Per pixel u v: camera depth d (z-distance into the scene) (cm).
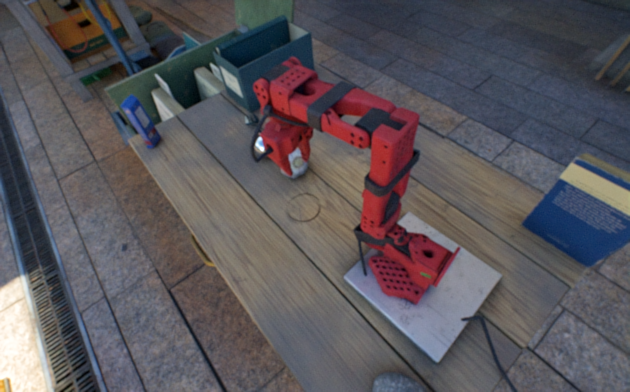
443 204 55.2
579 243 45.1
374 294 45.3
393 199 39.2
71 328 126.3
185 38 146.9
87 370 116.4
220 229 56.5
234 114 75.7
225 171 64.8
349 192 58.7
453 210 54.3
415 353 41.9
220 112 76.7
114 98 94.1
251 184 62.1
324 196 58.7
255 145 62.9
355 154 64.2
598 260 44.3
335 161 63.6
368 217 38.0
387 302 44.4
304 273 50.0
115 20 212.5
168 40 237.4
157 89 97.9
